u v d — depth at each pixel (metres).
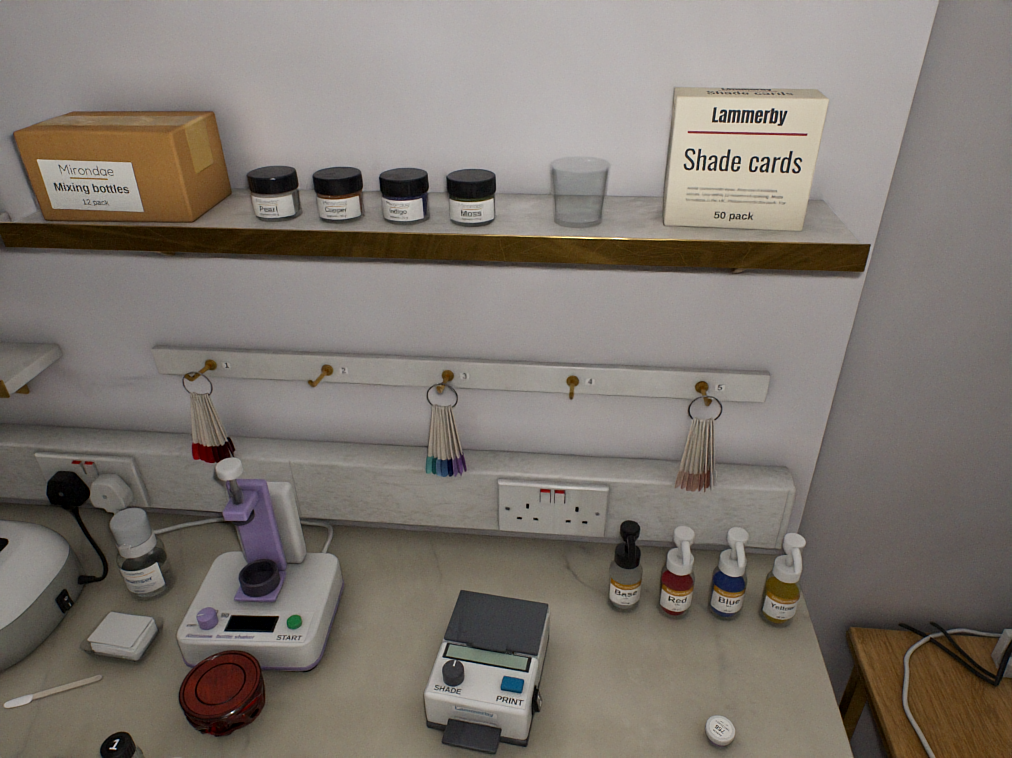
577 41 0.710
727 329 0.855
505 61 0.727
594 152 0.764
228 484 0.849
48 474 1.024
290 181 0.714
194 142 0.722
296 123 0.783
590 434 0.956
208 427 0.944
